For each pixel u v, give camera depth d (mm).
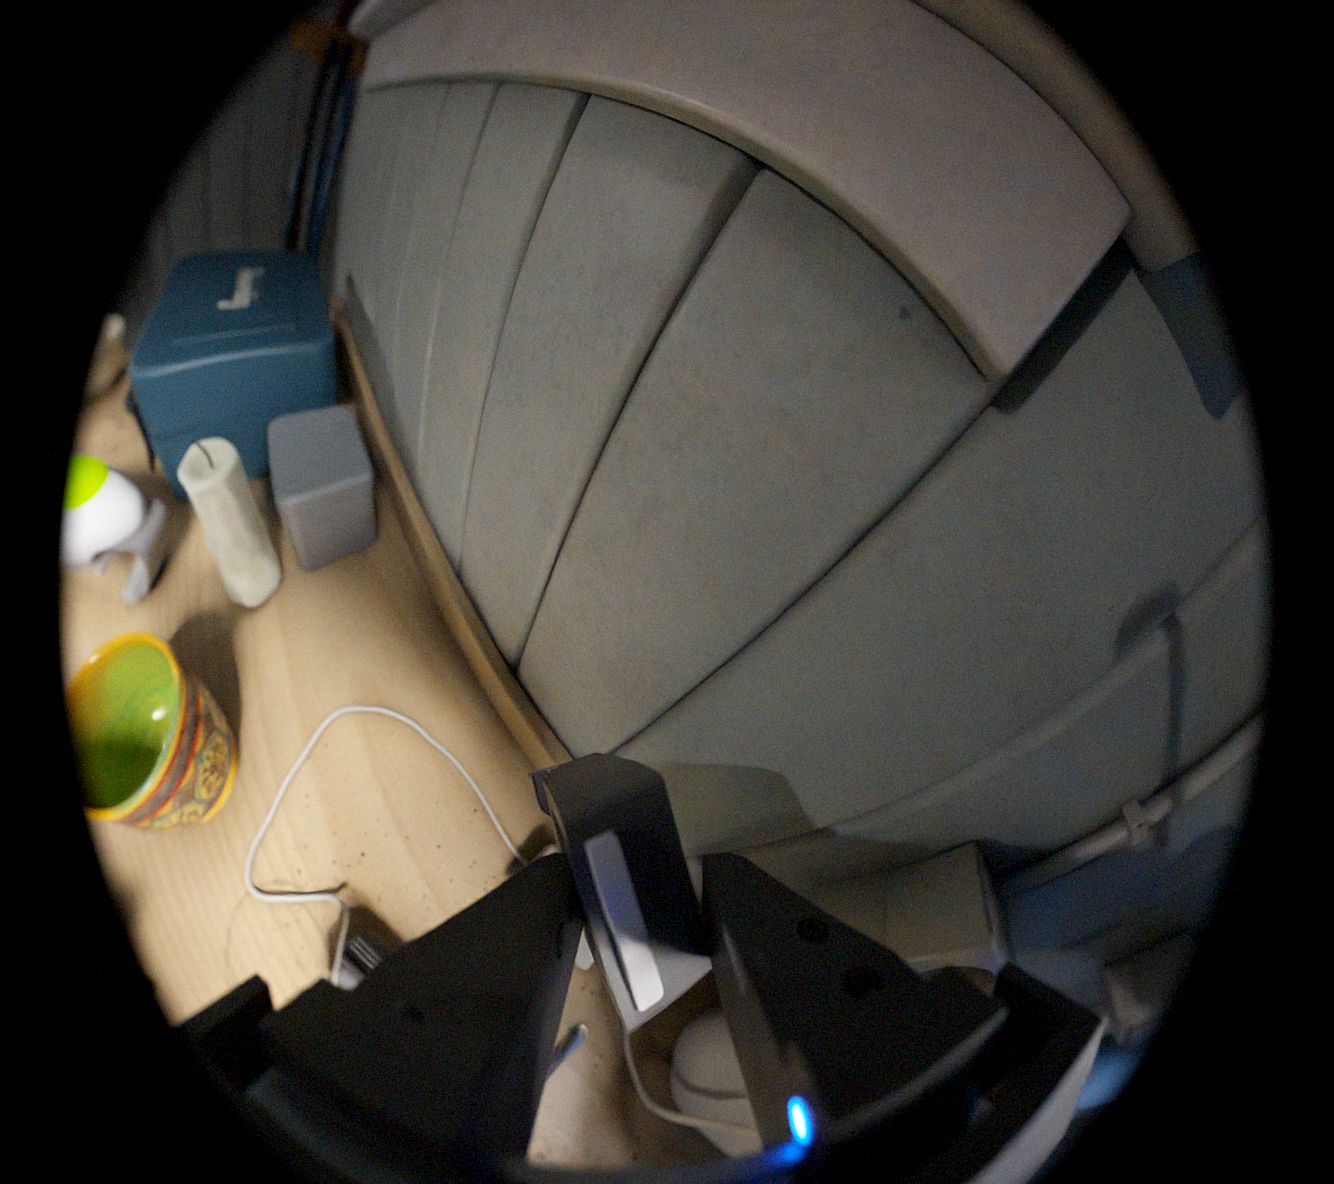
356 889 114
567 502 138
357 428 194
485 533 187
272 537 158
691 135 58
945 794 87
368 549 227
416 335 168
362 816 139
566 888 70
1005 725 68
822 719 107
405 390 201
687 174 65
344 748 150
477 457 166
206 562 103
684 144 60
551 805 91
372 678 187
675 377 94
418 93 84
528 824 214
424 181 114
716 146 57
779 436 84
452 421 171
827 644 97
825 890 132
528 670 214
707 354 86
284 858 89
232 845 66
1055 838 60
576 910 75
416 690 208
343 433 181
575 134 71
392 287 172
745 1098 98
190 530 94
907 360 59
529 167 84
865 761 102
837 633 94
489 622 226
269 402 135
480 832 189
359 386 244
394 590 230
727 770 142
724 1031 153
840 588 90
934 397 58
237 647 112
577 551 144
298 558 161
